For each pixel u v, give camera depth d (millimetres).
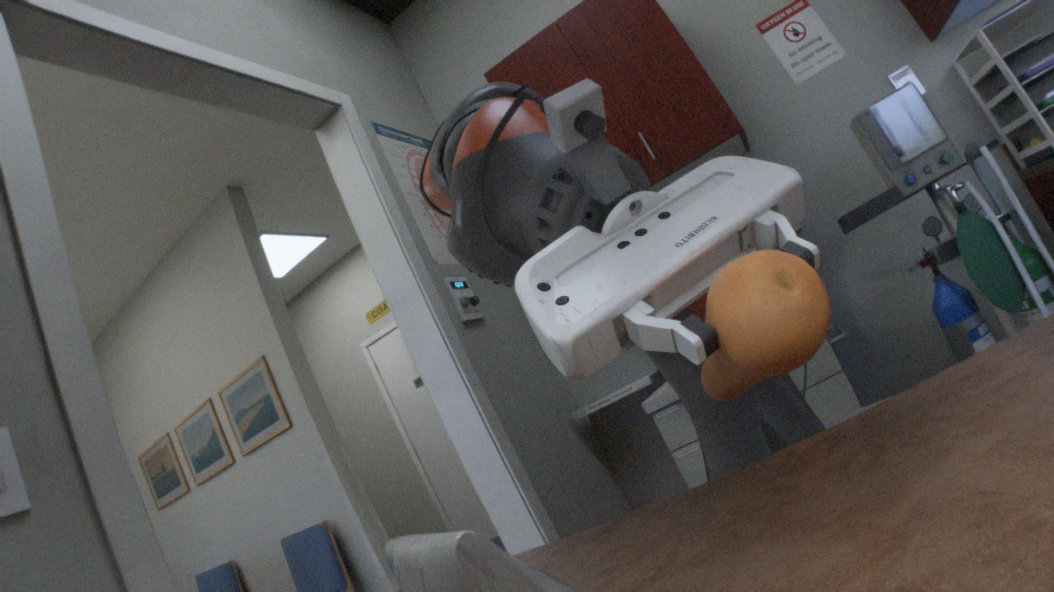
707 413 901
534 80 1783
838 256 1716
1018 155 1430
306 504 2695
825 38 1689
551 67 1759
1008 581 135
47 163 2005
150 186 2502
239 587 2899
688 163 1616
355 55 1966
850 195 1692
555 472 1708
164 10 1201
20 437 613
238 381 2842
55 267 735
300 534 2613
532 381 1881
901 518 201
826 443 343
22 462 603
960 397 279
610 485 1966
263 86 1428
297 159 3006
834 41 1678
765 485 332
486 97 800
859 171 1676
